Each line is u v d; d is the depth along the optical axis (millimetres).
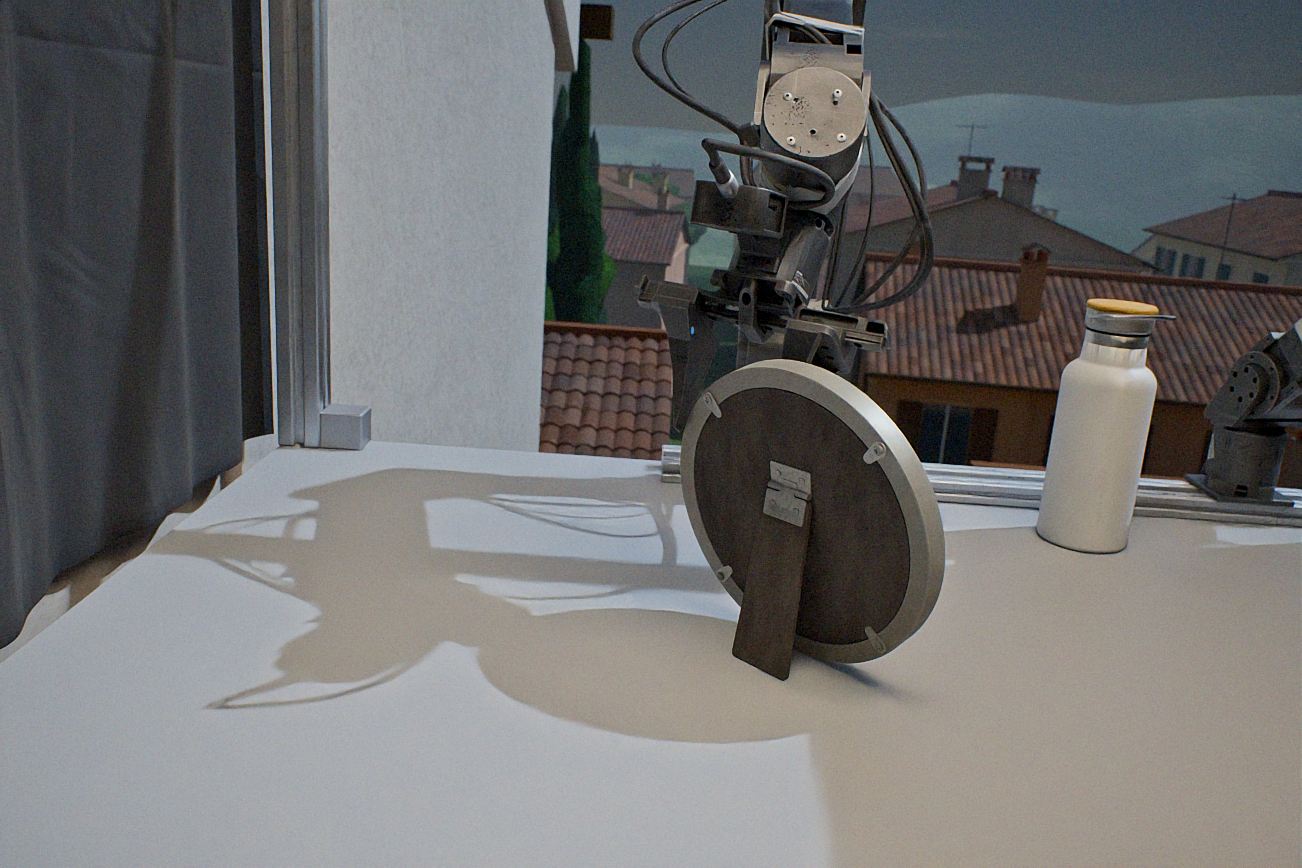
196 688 602
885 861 496
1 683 594
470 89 2033
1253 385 968
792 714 618
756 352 963
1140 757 598
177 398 852
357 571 771
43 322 693
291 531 836
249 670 625
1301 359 934
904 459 586
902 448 589
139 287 786
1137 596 823
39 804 495
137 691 595
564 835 499
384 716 587
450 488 959
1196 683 689
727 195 620
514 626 703
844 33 750
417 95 1649
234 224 941
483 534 857
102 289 751
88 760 530
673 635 706
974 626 751
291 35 958
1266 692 684
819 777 558
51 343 703
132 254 773
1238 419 986
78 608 687
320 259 1009
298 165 987
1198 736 625
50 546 718
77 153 711
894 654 701
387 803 513
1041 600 803
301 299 1018
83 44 707
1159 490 1047
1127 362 874
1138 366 878
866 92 727
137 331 788
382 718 585
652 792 536
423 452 1057
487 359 2432
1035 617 773
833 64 718
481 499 936
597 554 832
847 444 605
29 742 542
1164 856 513
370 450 1052
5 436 625
